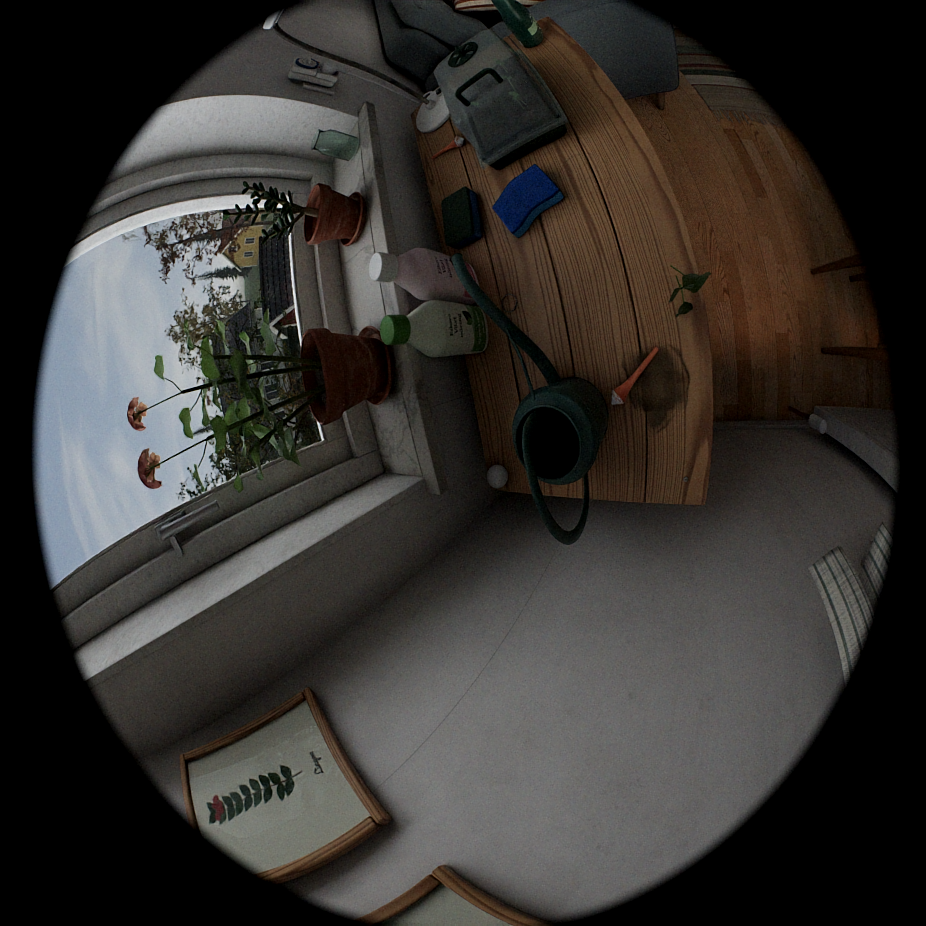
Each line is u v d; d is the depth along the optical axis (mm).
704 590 194
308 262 390
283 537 314
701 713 83
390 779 111
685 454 253
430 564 438
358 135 264
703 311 185
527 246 306
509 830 62
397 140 336
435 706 188
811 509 136
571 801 73
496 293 368
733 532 237
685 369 225
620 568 299
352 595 322
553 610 277
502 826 66
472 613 310
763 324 375
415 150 382
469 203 303
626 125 128
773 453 320
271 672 200
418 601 352
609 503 460
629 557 310
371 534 356
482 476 584
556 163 219
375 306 384
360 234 350
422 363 440
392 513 389
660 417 266
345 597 312
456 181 323
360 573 336
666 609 205
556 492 415
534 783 98
